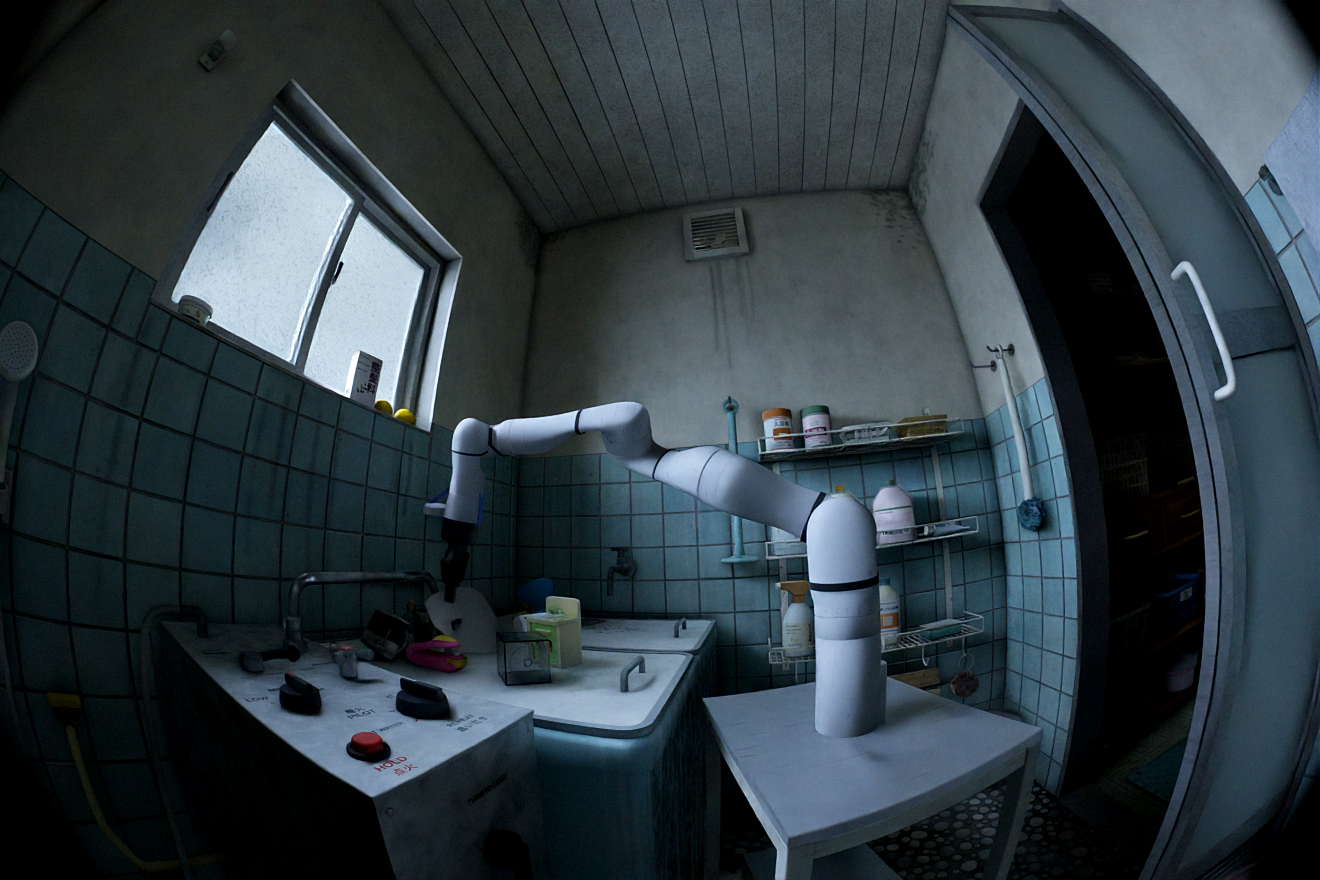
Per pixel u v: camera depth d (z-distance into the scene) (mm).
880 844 614
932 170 1242
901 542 1071
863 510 505
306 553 621
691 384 1470
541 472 1492
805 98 1169
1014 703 839
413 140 955
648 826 370
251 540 502
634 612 1281
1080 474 733
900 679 1008
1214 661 127
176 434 377
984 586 1050
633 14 886
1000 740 291
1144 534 653
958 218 1158
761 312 1494
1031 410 917
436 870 169
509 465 1456
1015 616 944
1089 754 482
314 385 691
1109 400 1081
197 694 215
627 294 1639
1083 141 310
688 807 577
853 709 430
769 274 1534
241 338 568
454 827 210
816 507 580
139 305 296
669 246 1669
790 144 1378
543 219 1755
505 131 1272
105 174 169
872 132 1271
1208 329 202
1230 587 135
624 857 348
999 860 212
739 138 1366
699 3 852
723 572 1262
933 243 1398
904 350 1337
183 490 380
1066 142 347
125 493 268
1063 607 715
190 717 209
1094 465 726
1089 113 315
